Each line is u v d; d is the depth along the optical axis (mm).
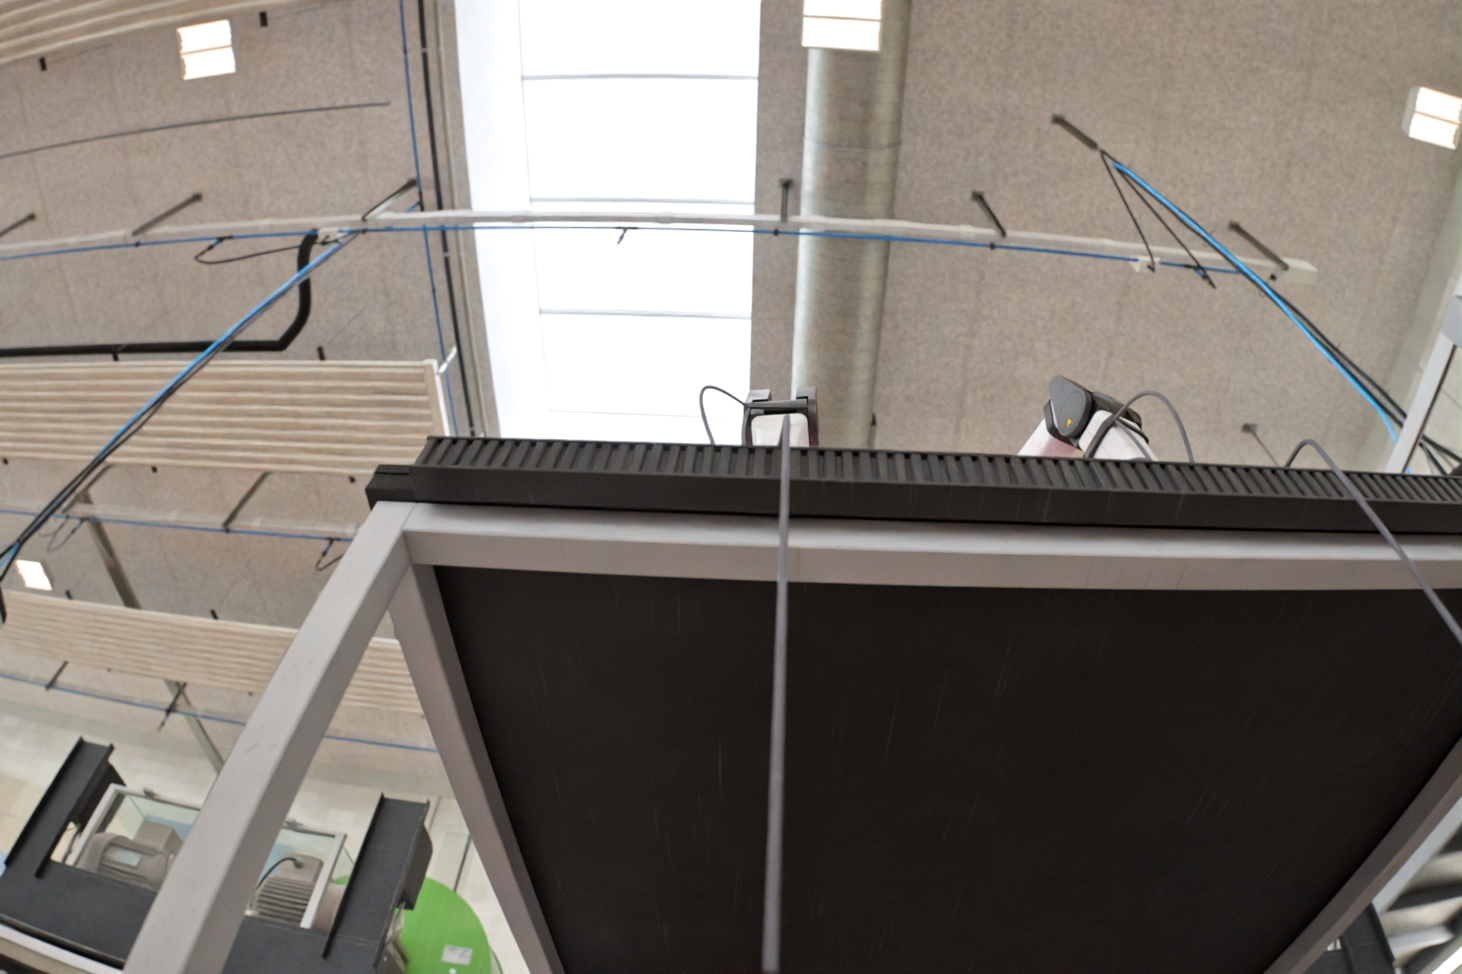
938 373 7105
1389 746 793
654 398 9158
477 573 681
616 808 857
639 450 632
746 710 761
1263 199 6075
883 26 4968
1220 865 917
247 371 6179
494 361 7253
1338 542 619
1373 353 6753
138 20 4616
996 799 831
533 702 767
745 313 8567
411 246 6582
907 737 776
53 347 6675
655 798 844
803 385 6530
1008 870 911
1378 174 5845
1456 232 5834
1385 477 627
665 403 9189
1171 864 911
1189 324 6732
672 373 8984
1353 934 1466
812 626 699
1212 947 1052
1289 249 6289
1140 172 6047
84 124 5857
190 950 335
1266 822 867
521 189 7607
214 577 8766
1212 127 5796
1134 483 610
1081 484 613
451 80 5827
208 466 6747
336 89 5836
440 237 6539
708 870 921
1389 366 6812
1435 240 6098
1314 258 6311
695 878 932
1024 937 1009
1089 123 5868
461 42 5725
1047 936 1009
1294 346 6777
